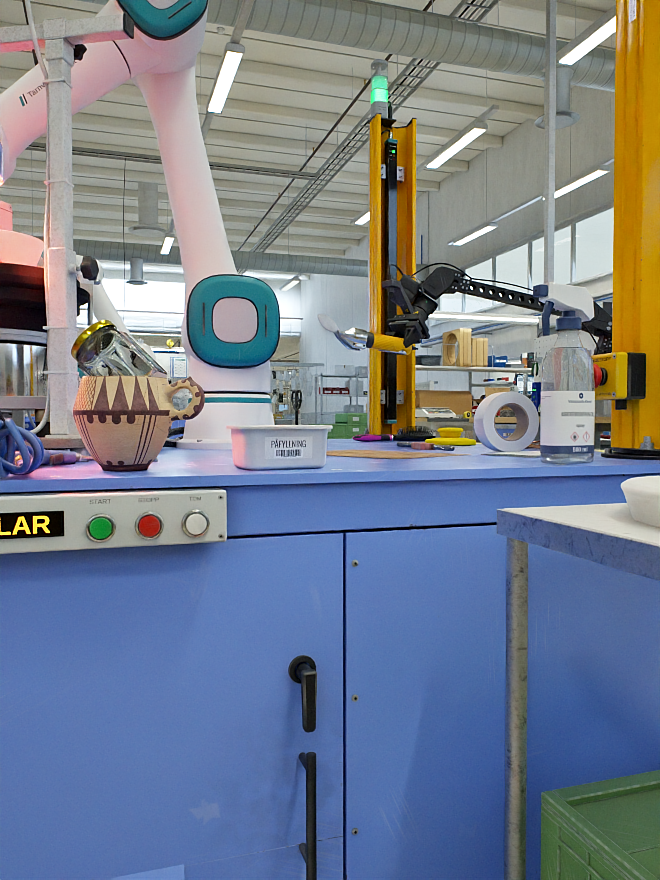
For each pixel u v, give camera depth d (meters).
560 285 0.964
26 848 0.742
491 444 1.321
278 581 0.817
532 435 1.336
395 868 0.874
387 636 0.861
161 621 0.778
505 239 12.032
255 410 1.528
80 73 1.452
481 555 0.897
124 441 0.816
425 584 0.875
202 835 0.799
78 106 1.495
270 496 0.811
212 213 1.677
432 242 14.705
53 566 0.742
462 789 0.899
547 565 0.928
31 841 0.743
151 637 0.775
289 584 0.821
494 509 0.901
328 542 0.834
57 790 0.750
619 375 1.065
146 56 1.503
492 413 1.316
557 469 0.914
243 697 0.808
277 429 0.858
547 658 0.932
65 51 1.042
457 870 0.900
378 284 2.148
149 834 0.781
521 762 0.790
